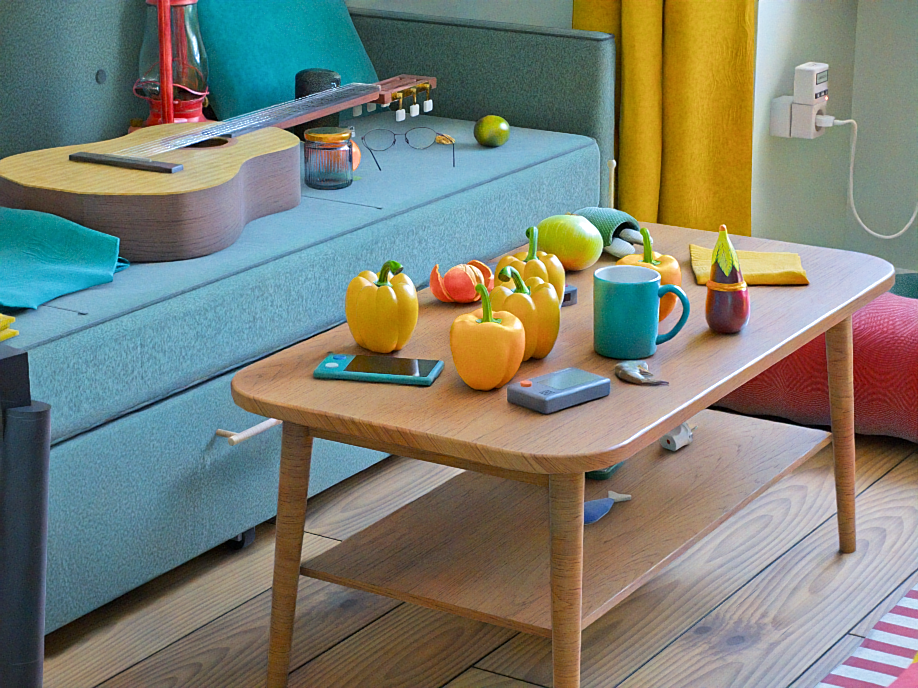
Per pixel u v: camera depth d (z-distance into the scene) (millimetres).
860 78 4237
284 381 2500
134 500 2819
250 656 2780
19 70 3454
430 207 3309
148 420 2817
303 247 3051
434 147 3635
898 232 4275
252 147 3185
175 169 3024
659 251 3050
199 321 2866
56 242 2897
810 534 3169
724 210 3879
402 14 3937
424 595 2511
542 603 2490
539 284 2577
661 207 3874
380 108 3903
